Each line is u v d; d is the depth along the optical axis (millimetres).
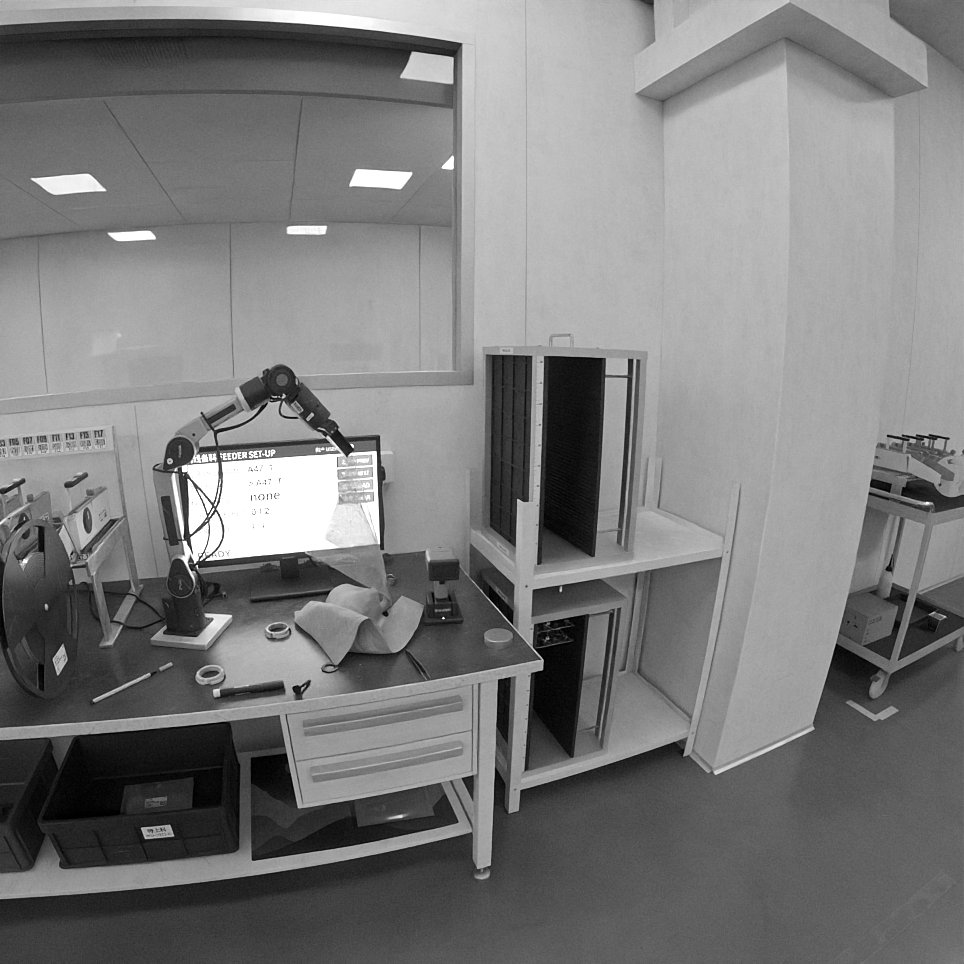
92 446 1249
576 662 1557
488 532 1651
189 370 2974
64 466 1314
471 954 1107
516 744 1501
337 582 1467
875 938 1010
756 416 1461
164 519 1059
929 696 1955
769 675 1666
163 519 1058
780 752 1758
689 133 1520
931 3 1669
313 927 1160
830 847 1316
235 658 1071
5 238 2389
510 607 1531
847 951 995
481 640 1177
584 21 1446
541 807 1599
